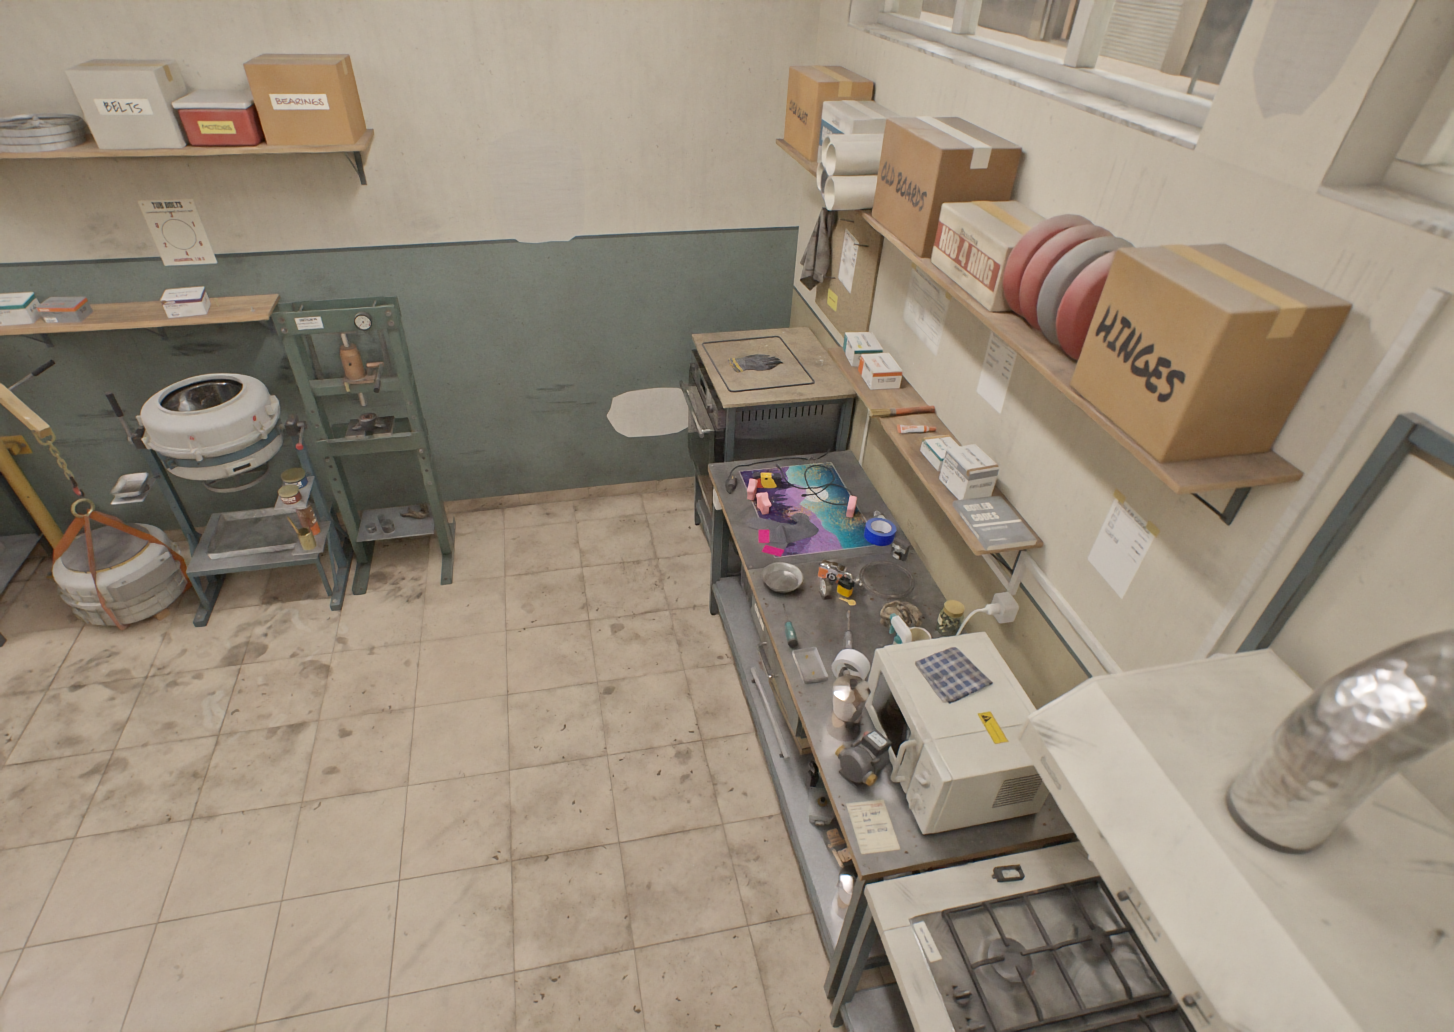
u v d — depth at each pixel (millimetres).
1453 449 1107
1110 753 1282
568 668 3616
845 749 2164
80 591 3492
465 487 4404
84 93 2735
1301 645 1418
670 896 2799
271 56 2915
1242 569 1525
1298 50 1299
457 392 4031
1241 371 1275
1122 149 1704
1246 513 1501
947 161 1994
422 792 3095
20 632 3698
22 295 3241
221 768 3152
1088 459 1939
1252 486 1481
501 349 3934
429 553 4216
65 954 2592
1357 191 1266
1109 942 1811
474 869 2856
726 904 2781
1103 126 1752
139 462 3907
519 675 3576
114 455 3857
